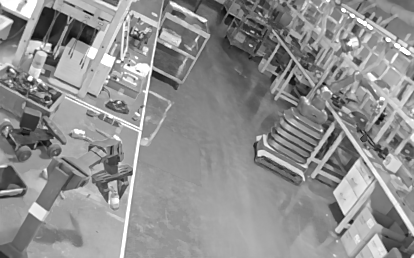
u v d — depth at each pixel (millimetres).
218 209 3827
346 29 7676
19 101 1924
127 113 2537
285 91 7972
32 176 1679
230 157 4839
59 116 2149
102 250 1554
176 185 3807
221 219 3718
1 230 1367
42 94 1980
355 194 4491
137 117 2550
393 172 4487
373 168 4299
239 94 6944
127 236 2942
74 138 2060
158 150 4154
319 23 8722
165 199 3546
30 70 2188
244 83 7632
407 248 5258
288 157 5046
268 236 3865
